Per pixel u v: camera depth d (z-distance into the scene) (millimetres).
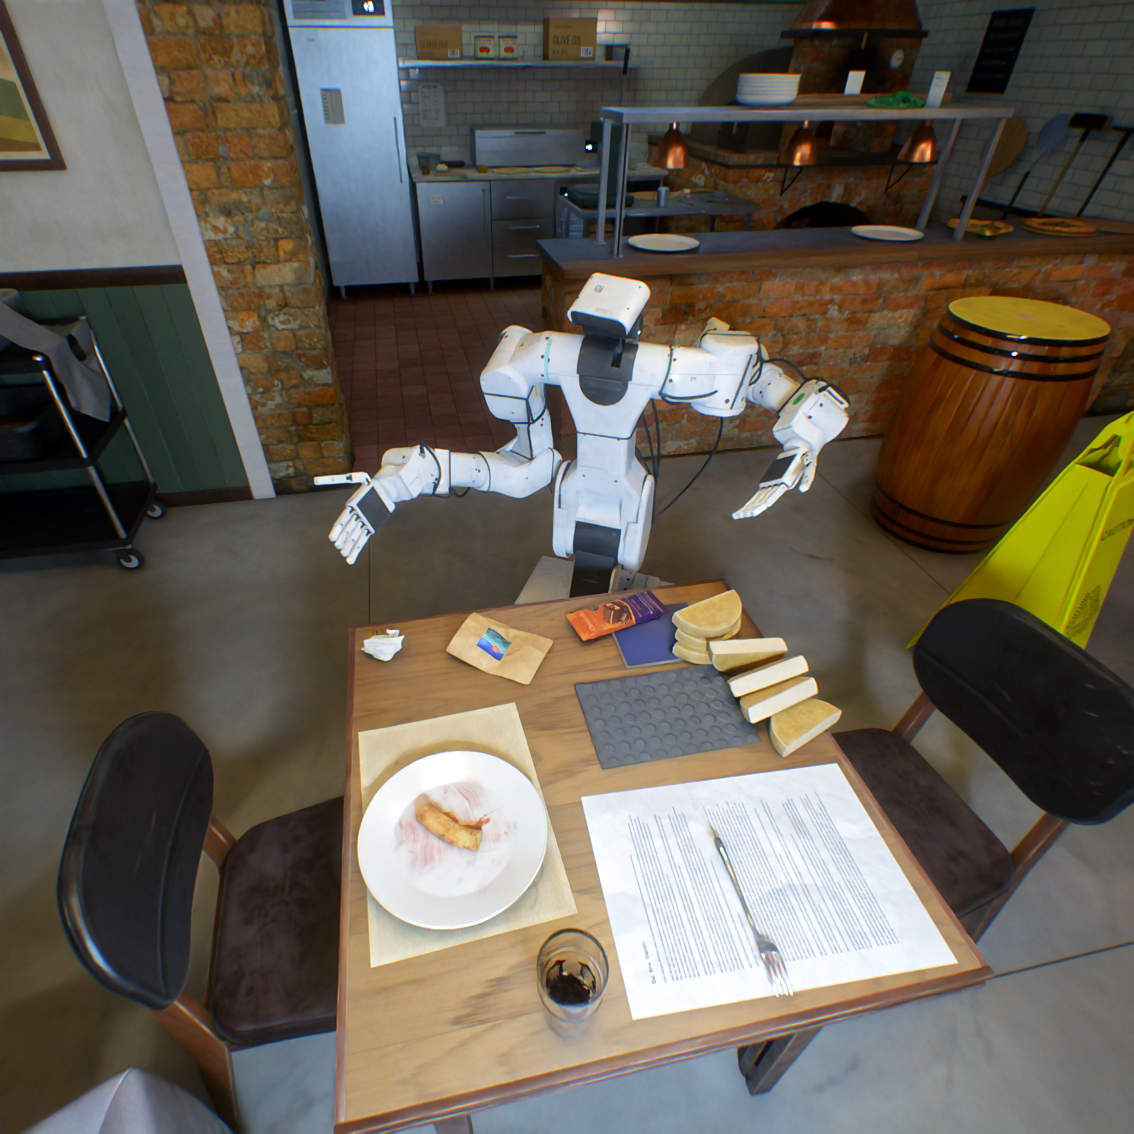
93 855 835
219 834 1199
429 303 5534
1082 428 3682
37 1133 698
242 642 2314
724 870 900
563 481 1498
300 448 2972
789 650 2292
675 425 3318
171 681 2168
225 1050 1046
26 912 1579
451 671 1192
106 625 2381
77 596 2508
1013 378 2264
